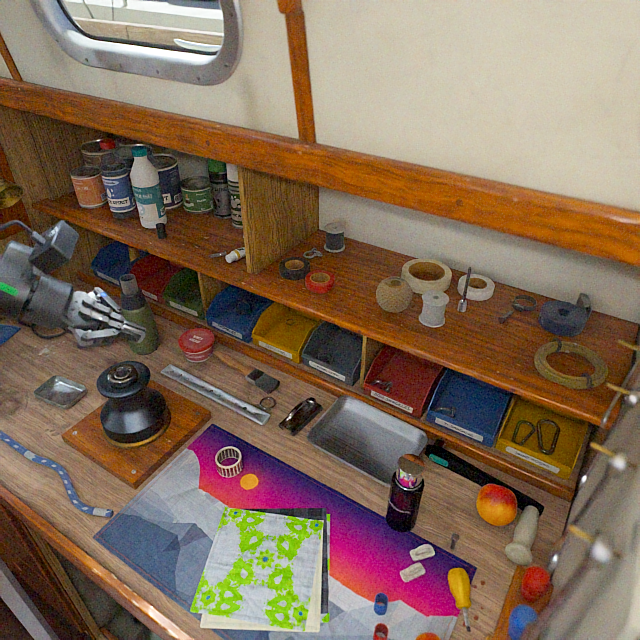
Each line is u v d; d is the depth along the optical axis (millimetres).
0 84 1071
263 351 1325
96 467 1039
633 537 406
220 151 831
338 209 1223
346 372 1209
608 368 876
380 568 872
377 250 1200
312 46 652
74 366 1279
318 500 976
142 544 906
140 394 1025
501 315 997
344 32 617
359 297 1046
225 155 830
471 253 1092
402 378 1239
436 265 1101
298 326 1402
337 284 1085
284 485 1002
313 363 1259
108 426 1034
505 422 1056
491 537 919
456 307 1018
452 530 929
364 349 1144
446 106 607
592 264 967
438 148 647
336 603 827
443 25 552
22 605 1046
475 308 1016
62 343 1351
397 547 902
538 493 990
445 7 540
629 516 448
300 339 1357
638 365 812
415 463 861
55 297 752
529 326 969
